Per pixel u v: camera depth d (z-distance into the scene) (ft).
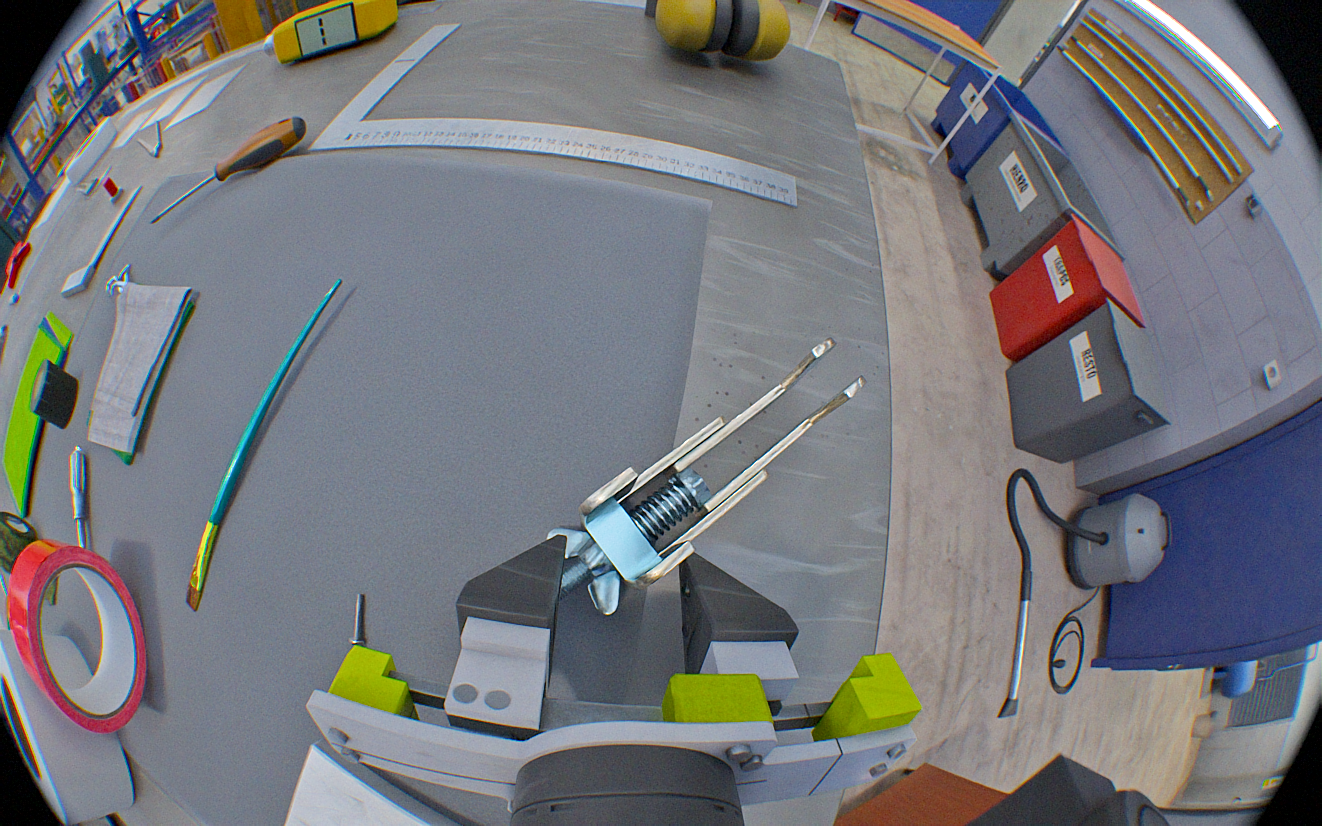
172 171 0.746
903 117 6.737
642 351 0.751
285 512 0.567
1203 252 2.186
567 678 0.574
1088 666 3.744
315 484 0.592
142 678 0.346
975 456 4.355
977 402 4.604
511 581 0.403
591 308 0.762
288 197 0.752
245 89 0.912
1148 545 2.863
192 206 0.705
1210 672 3.953
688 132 0.983
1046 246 4.073
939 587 3.801
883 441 0.785
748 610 0.416
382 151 0.840
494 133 0.883
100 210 0.638
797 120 1.092
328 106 0.887
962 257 5.460
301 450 0.603
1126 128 3.050
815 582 0.684
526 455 0.667
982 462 4.349
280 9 3.137
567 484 0.664
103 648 0.308
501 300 0.742
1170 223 2.699
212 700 0.417
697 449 0.638
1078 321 3.783
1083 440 3.828
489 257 0.766
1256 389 1.509
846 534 0.717
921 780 2.759
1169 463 3.114
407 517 0.607
